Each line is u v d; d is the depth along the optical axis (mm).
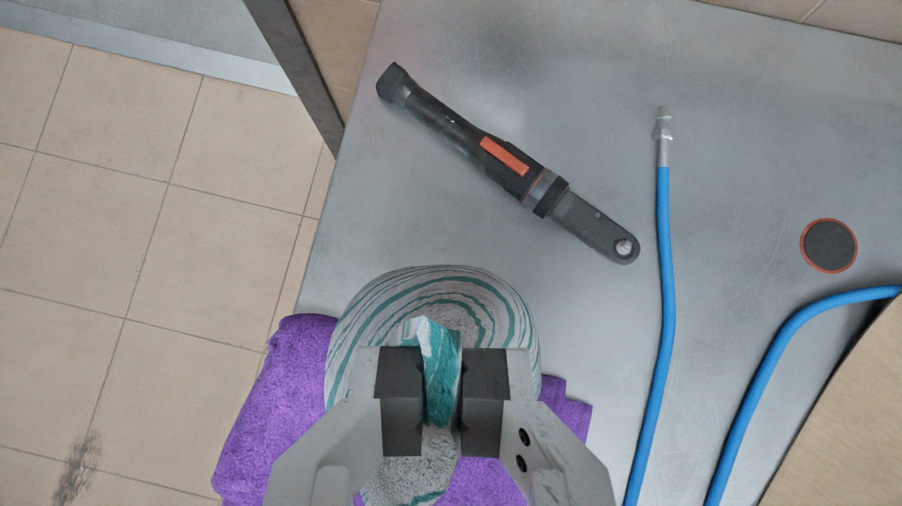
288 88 1553
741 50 614
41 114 1545
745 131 601
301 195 1515
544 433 128
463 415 139
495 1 622
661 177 583
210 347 1459
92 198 1513
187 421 1434
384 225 587
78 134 1538
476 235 586
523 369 143
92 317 1470
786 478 549
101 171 1524
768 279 580
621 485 552
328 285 579
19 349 1459
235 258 1491
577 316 574
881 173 595
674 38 616
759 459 555
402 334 148
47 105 1549
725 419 560
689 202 591
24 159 1528
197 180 1520
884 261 582
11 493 1411
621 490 551
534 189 555
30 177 1521
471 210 589
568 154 598
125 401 1441
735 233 586
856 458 551
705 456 556
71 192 1516
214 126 1541
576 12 620
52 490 1412
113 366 1453
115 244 1496
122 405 1440
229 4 1590
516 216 589
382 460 160
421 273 296
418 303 210
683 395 564
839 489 547
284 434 523
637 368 567
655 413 552
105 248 1495
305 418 527
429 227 587
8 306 1474
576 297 577
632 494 542
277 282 1483
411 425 141
